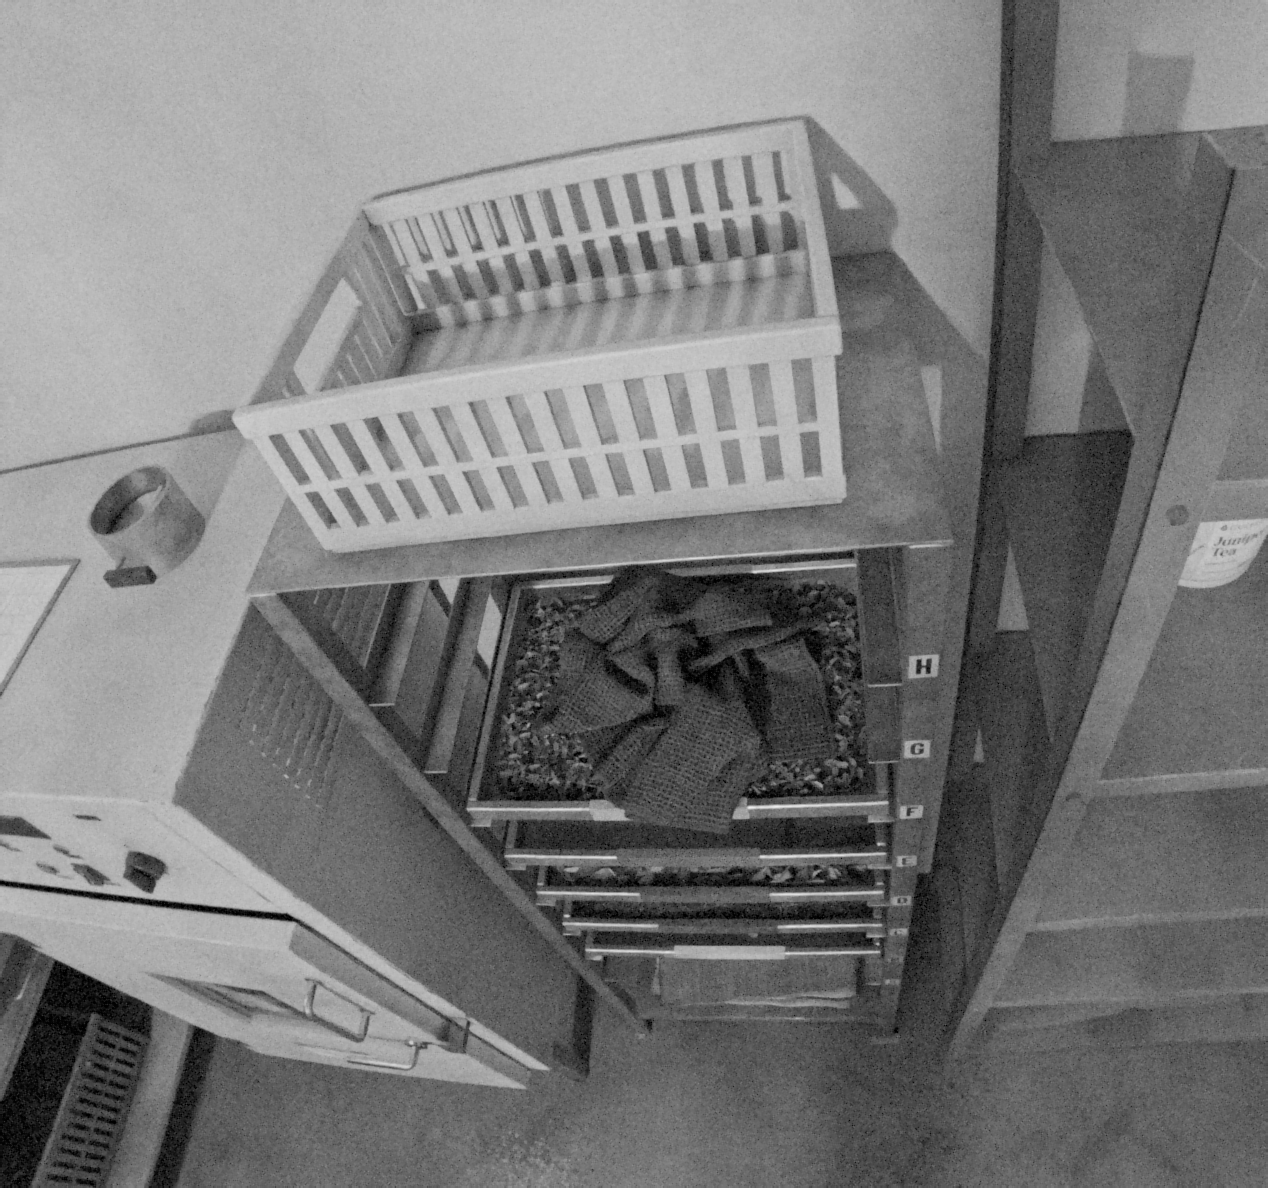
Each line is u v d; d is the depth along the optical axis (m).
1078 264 0.569
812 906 1.240
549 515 0.640
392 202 0.752
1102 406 0.898
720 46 0.663
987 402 0.905
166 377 0.994
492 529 0.656
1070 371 0.870
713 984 1.670
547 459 0.595
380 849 1.041
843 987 1.608
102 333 0.946
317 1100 1.869
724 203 0.776
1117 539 0.504
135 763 0.732
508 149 0.752
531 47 0.677
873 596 0.770
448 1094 1.827
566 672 1.081
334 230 0.829
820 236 0.555
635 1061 1.797
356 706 0.819
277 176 0.784
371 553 0.688
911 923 1.847
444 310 0.842
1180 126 0.657
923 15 0.623
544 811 0.981
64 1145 1.525
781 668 1.020
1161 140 0.653
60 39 0.680
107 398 1.027
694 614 1.052
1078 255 0.575
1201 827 0.973
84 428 1.071
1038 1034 1.520
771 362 0.519
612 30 0.661
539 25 0.662
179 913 0.947
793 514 0.615
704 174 0.717
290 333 0.640
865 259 0.789
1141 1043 1.462
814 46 0.654
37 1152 1.540
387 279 0.808
